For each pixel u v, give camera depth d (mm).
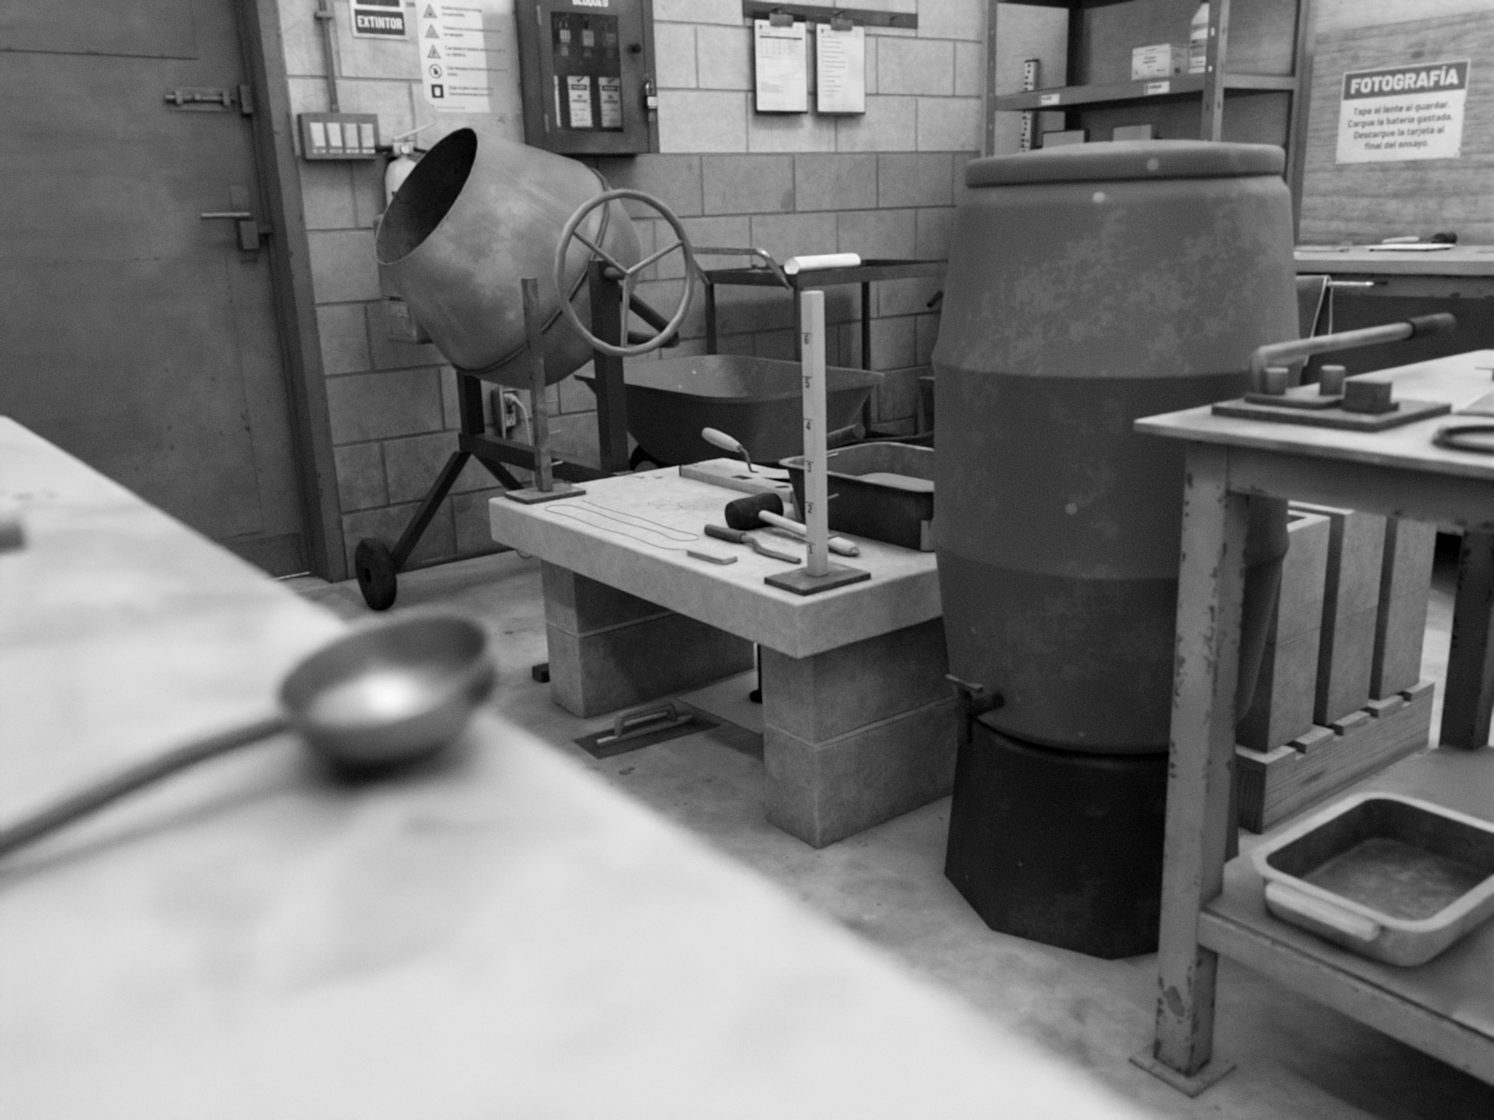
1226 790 1496
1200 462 1394
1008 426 1675
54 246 3344
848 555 2188
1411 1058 1605
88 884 369
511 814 402
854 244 4798
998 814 1875
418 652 477
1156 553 1644
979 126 5070
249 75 3528
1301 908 1413
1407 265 3187
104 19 3314
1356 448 1216
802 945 326
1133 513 1632
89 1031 302
